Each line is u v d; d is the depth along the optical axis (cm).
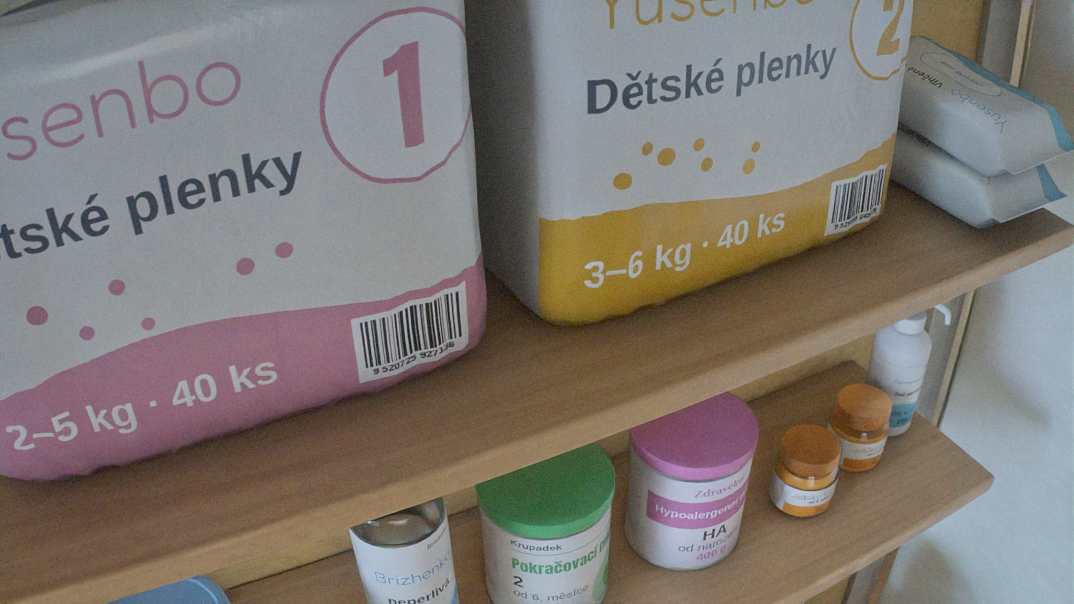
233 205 40.0
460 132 44.4
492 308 57.0
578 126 46.7
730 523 72.3
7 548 39.7
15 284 36.7
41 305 37.8
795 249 59.4
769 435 87.6
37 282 37.2
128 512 42.3
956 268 59.7
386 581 58.3
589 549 65.9
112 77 34.3
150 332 41.0
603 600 71.6
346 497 43.5
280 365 45.4
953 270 59.5
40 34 32.5
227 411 45.3
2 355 38.1
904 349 80.8
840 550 74.6
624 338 53.9
